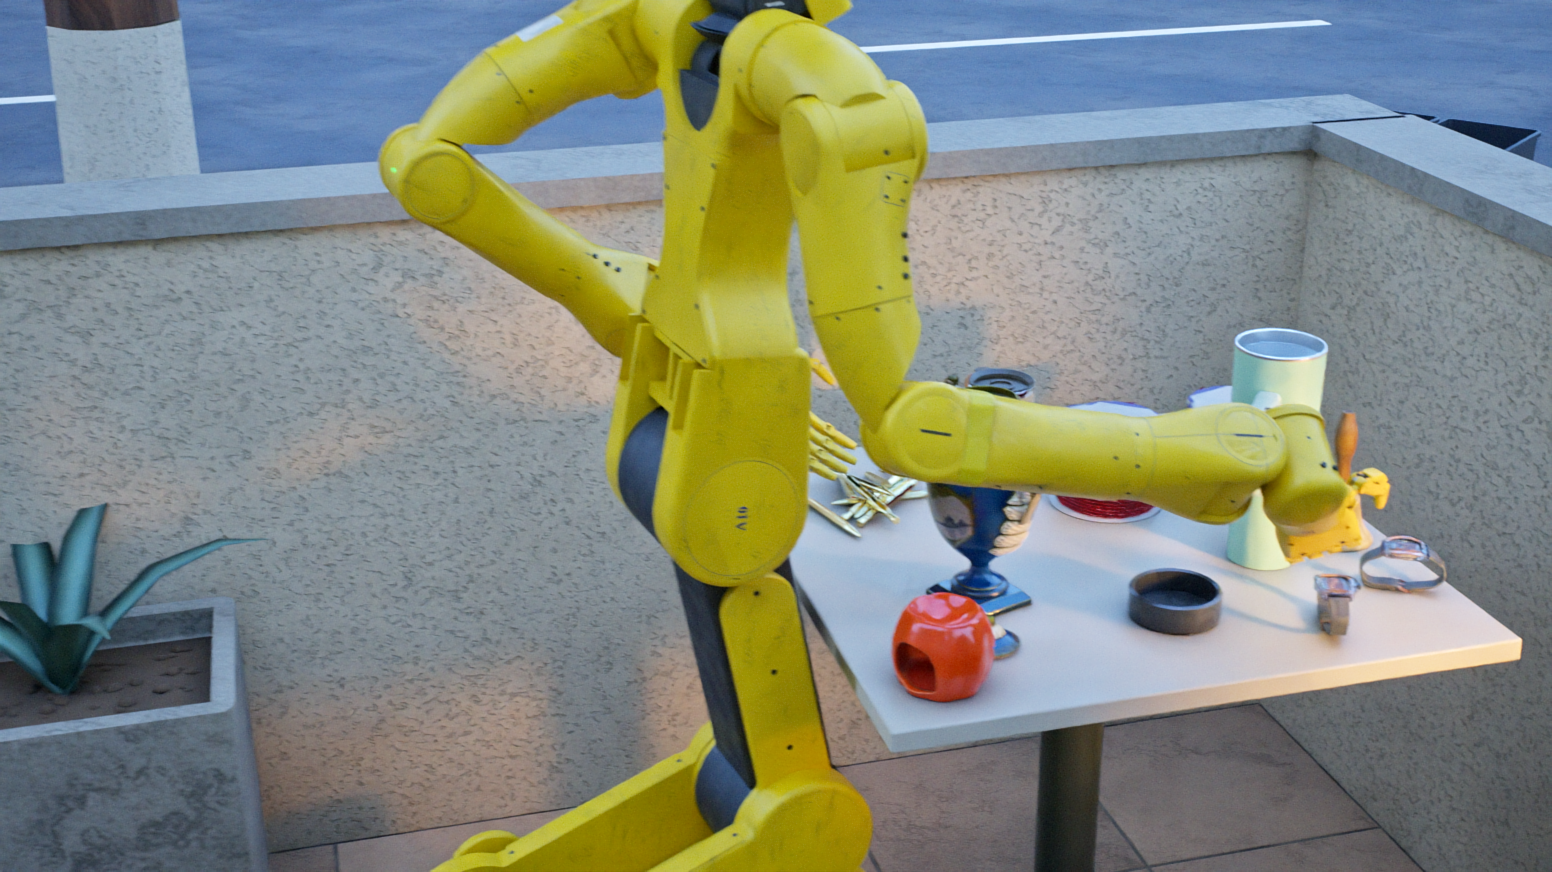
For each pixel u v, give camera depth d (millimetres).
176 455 2682
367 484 2772
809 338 2869
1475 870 2751
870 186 1617
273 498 2743
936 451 1640
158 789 2469
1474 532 2665
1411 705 2871
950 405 1641
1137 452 1693
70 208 2543
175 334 2619
